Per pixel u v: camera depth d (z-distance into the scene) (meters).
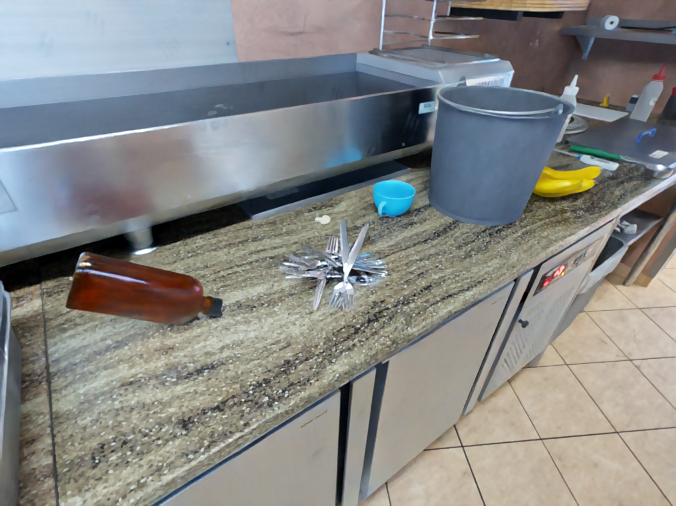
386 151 0.964
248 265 0.746
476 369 1.048
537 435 1.365
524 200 0.875
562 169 1.191
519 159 0.781
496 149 0.772
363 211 0.939
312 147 0.821
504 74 1.094
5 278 0.699
